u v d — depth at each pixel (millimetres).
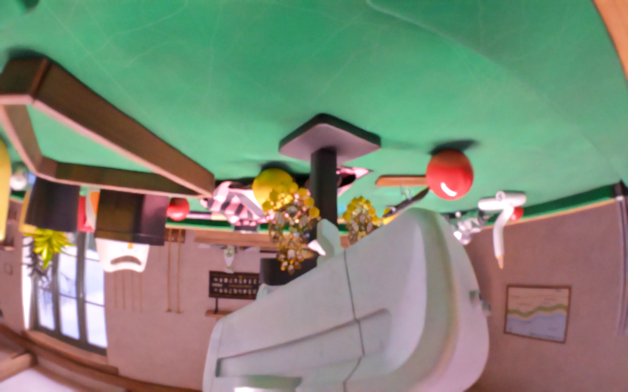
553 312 1244
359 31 93
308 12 84
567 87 52
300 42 102
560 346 1047
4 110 70
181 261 2068
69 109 99
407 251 83
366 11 82
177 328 1895
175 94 137
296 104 155
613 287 720
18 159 213
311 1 79
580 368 744
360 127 184
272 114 168
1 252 1389
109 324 1708
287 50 107
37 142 169
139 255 468
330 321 92
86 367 1435
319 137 182
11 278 1379
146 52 97
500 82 109
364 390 52
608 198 270
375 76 124
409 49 100
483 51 52
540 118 133
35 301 1555
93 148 209
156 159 193
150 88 127
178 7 75
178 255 1999
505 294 1860
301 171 295
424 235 78
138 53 97
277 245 1893
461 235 592
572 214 1252
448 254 68
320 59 113
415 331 58
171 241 2039
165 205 385
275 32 95
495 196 416
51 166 225
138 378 1628
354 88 136
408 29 88
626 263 612
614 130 62
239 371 118
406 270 78
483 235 2311
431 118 162
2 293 1257
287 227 839
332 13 84
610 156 91
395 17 83
